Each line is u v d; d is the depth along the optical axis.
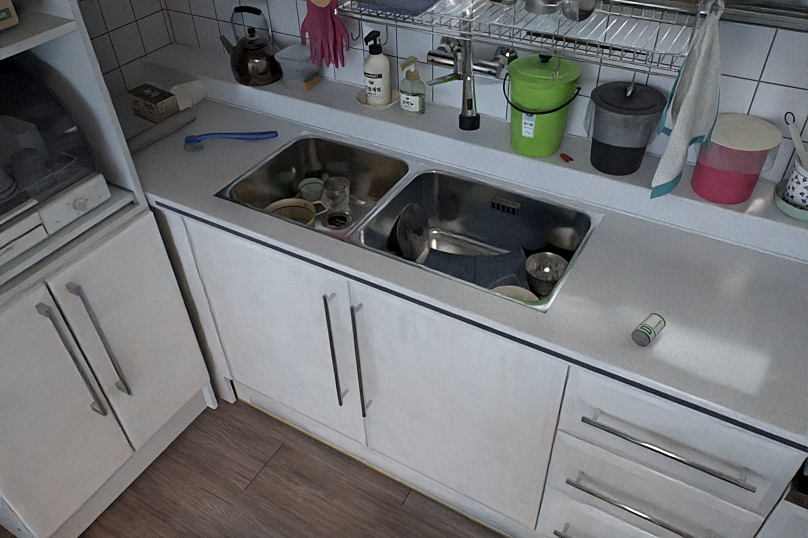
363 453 1.913
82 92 1.411
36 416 1.465
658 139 1.471
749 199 1.352
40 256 1.373
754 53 1.270
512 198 1.538
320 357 1.622
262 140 1.753
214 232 1.538
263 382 1.872
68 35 1.315
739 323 1.181
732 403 1.046
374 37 1.597
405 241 1.592
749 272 1.288
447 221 1.684
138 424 1.768
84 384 1.558
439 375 1.405
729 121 1.316
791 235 1.289
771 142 1.251
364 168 1.731
